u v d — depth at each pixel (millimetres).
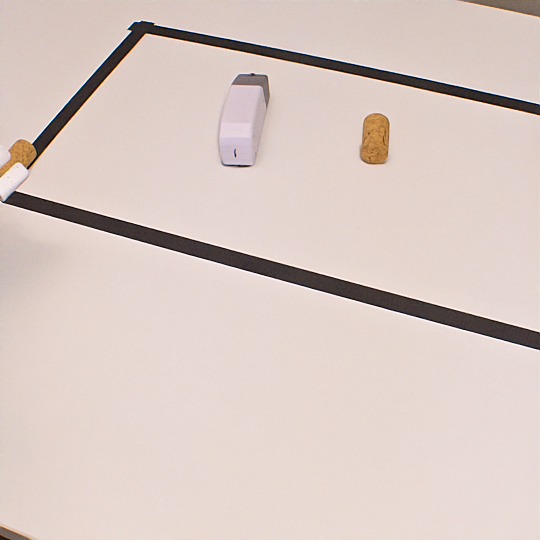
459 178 859
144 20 1028
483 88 949
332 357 723
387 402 696
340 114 918
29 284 766
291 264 786
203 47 992
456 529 627
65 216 820
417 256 794
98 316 745
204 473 652
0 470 647
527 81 959
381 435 677
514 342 734
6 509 626
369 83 952
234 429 677
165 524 625
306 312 752
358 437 675
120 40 1002
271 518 630
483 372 715
